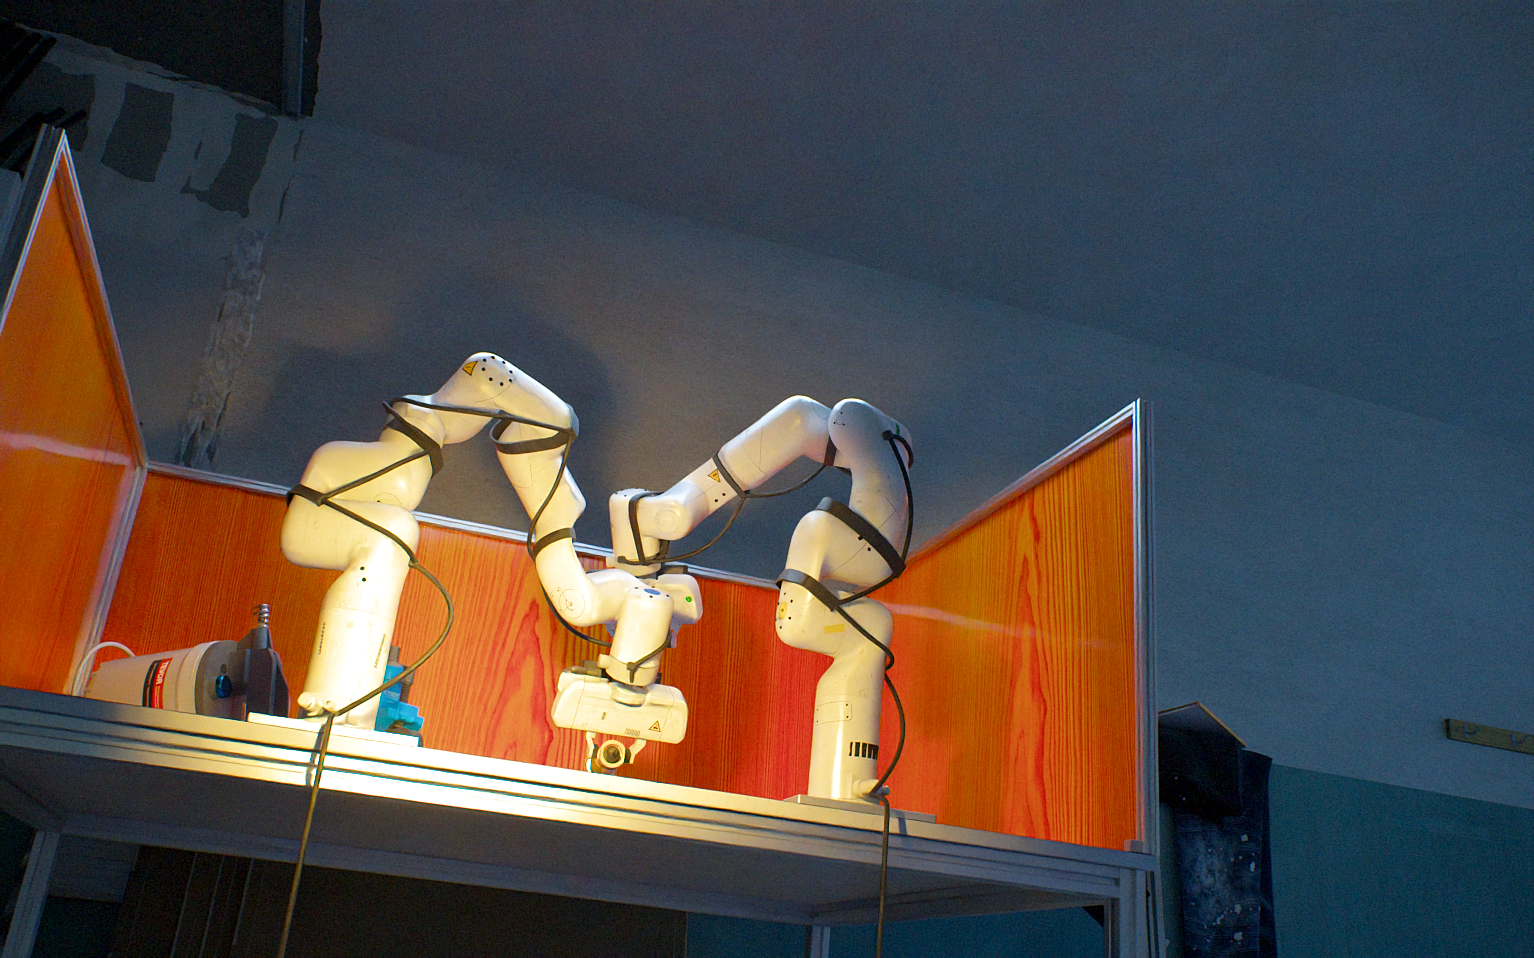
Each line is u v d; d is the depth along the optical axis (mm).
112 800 2299
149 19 3652
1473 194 3816
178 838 2596
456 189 4078
